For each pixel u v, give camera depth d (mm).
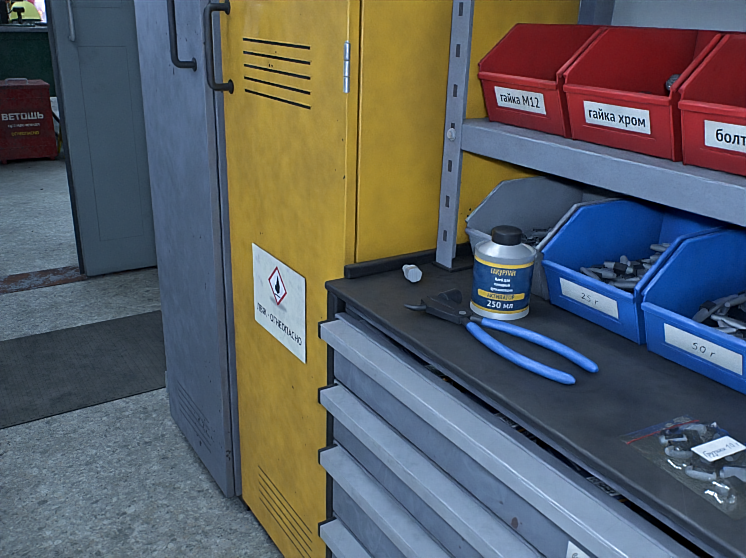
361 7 872
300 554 1326
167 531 1550
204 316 1469
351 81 897
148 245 3015
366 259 1001
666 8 973
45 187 4307
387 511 882
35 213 3786
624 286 838
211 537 1537
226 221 1344
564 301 876
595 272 871
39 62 5168
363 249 992
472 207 1080
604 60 810
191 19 1230
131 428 1918
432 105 977
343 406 922
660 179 694
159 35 1393
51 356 2279
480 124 921
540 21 1034
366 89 911
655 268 761
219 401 1485
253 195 1212
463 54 898
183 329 1620
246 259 1293
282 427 1289
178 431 1911
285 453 1300
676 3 959
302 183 1048
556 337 812
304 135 1016
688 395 697
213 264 1362
